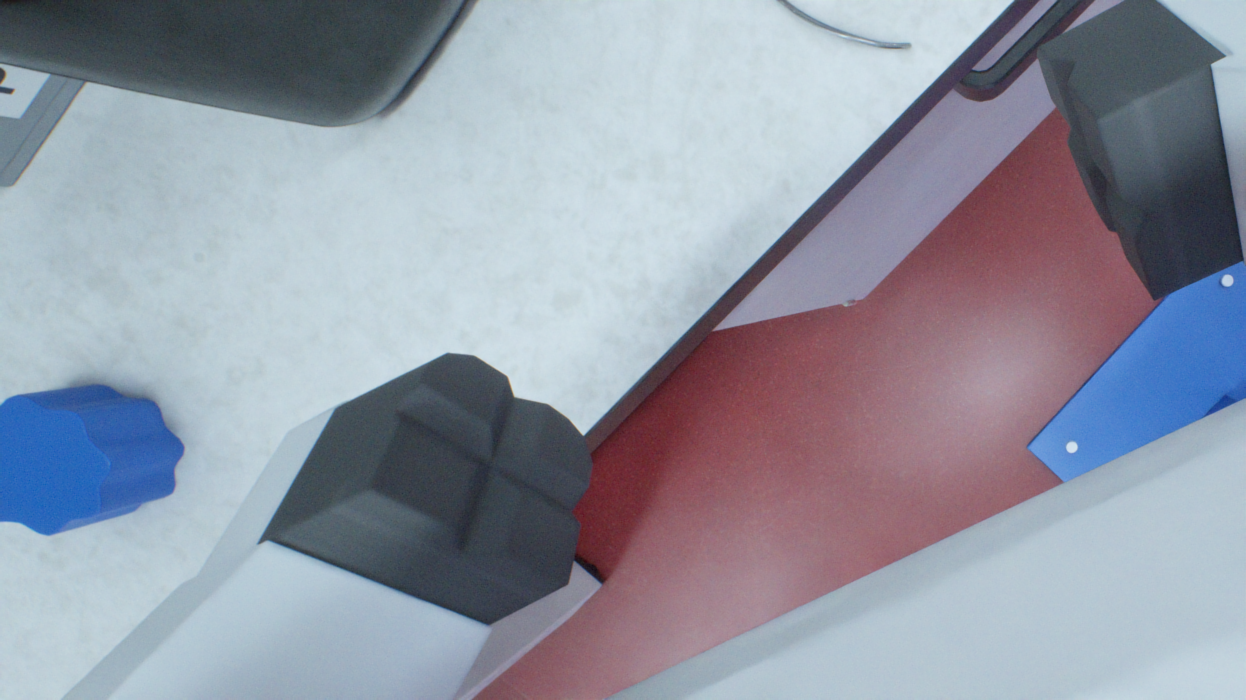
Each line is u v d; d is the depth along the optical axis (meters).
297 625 0.052
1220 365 1.110
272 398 0.183
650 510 1.097
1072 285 1.090
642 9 0.175
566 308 0.184
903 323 1.082
